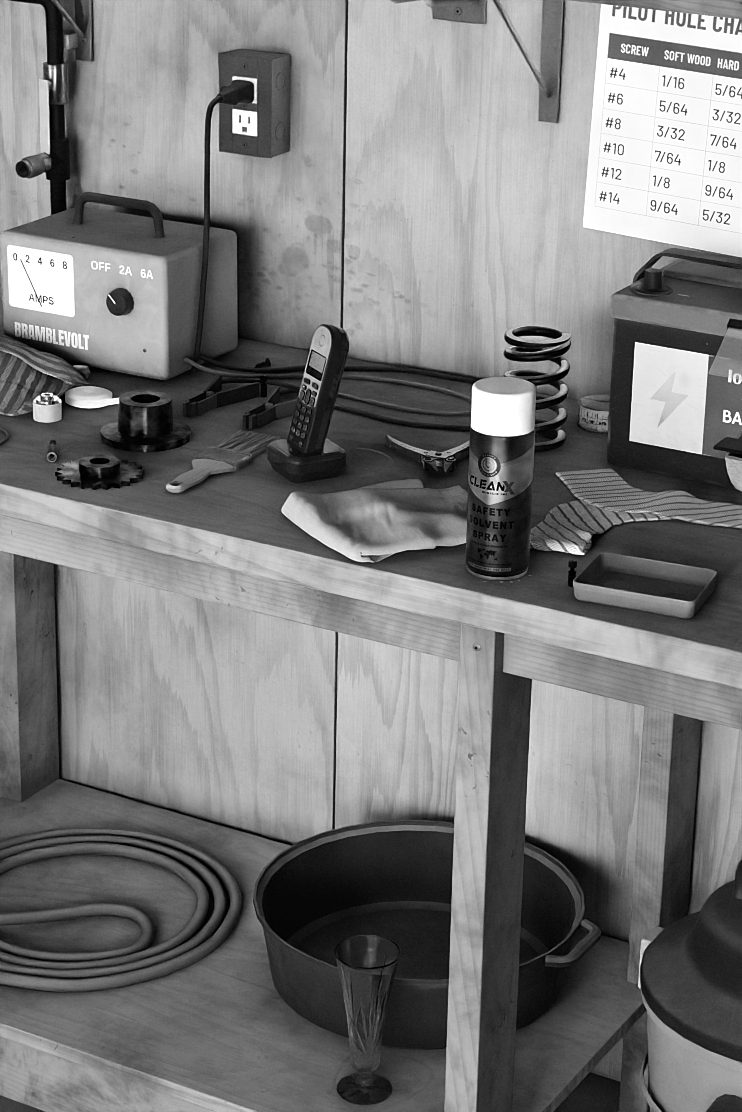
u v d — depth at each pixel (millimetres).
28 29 3280
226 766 3488
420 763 3326
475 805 2594
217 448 2824
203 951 3170
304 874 3233
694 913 3005
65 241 3069
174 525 2637
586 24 2899
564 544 2573
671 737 3011
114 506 2681
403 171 3073
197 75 3175
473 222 3047
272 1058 2972
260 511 2676
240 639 3410
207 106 3182
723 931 2817
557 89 2932
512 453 2464
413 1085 2926
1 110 3340
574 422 2967
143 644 3495
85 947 3197
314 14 3068
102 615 3515
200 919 3240
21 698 3510
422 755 3321
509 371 2876
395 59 3032
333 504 2648
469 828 2607
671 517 2672
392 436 2908
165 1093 2932
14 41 3296
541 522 2649
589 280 2995
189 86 3186
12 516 2741
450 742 3293
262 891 3130
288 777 3441
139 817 3524
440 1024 2968
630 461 2815
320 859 3249
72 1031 3017
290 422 2947
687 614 2424
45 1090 3041
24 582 3462
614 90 2906
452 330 3106
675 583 2502
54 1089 3033
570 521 2656
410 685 3297
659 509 2684
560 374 2839
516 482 2476
